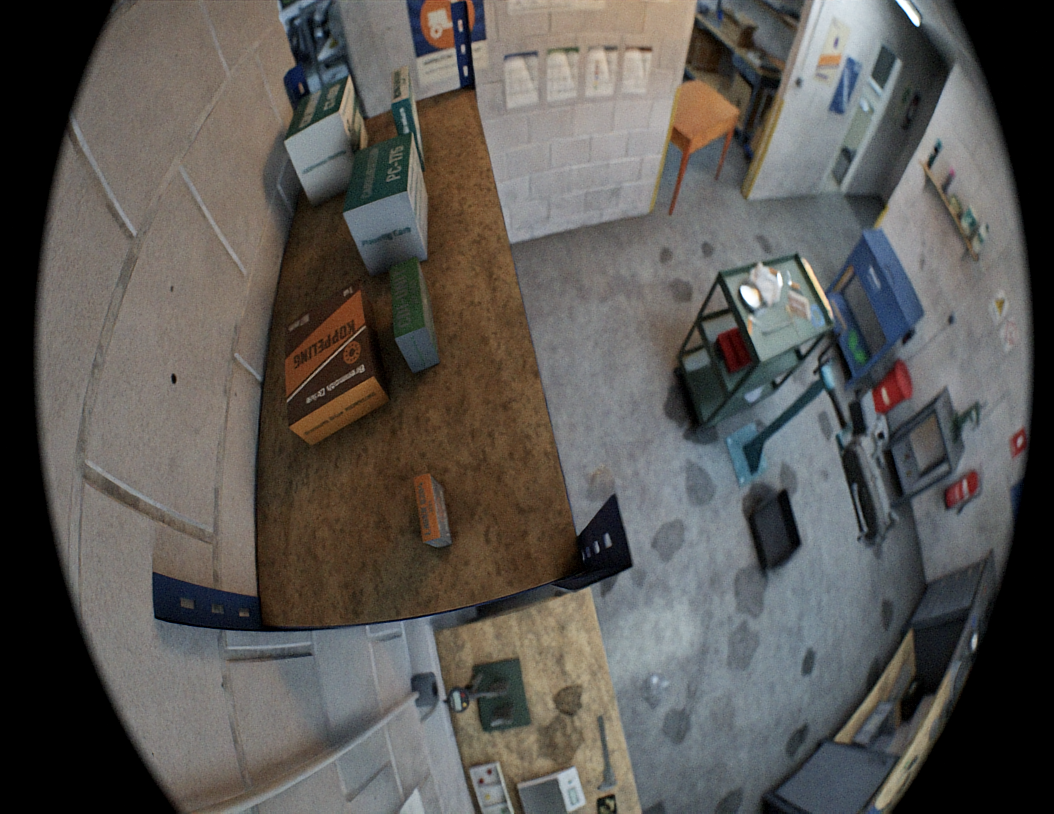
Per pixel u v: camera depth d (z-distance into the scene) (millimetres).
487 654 954
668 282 2658
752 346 1450
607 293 2616
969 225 854
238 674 224
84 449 95
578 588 192
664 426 2189
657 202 3040
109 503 115
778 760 1175
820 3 1453
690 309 2553
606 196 2720
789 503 1819
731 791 1158
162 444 209
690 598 1743
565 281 2665
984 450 849
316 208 585
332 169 553
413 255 497
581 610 1009
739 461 2053
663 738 1403
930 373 1510
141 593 127
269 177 497
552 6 1538
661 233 2875
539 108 2019
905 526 1641
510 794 744
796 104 2247
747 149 3309
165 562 174
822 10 1497
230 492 315
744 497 1962
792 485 1958
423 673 752
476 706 879
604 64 1867
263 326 460
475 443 399
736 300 1594
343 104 505
